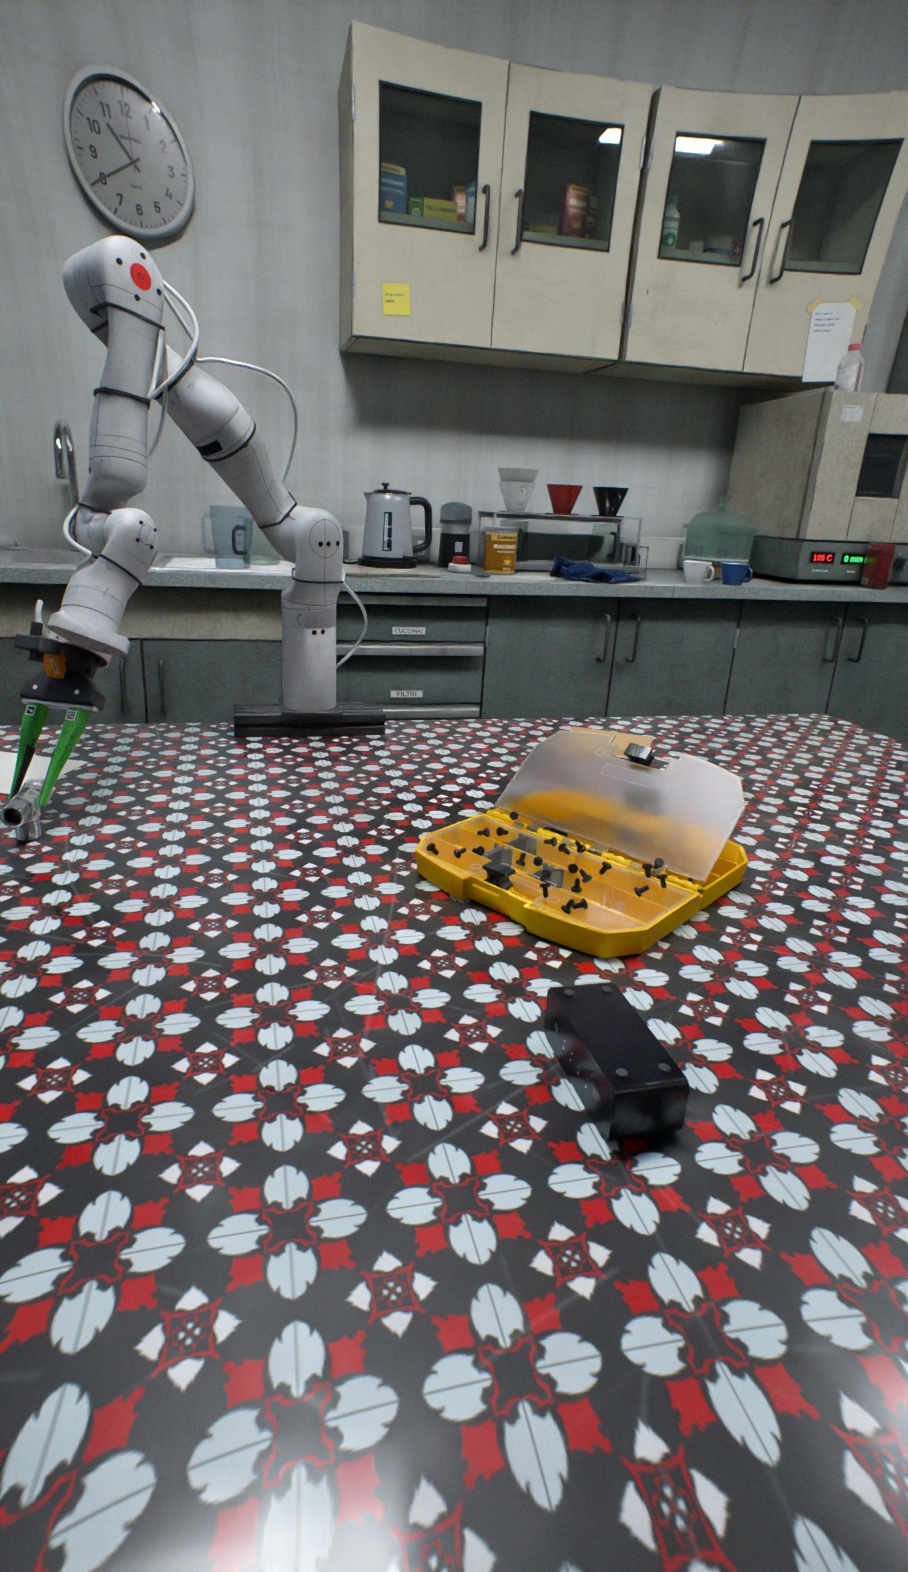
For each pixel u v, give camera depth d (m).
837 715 2.673
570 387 2.728
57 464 2.173
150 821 1.020
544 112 2.202
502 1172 0.514
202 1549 0.348
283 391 2.532
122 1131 0.532
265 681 2.203
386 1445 0.372
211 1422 0.379
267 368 2.501
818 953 0.790
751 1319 0.434
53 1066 0.588
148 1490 0.362
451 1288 0.438
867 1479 0.386
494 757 1.342
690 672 2.496
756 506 2.747
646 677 2.467
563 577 2.389
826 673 2.612
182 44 2.246
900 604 2.593
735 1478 0.376
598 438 2.804
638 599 2.380
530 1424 0.382
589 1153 0.533
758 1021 0.680
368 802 1.117
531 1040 0.641
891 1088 0.609
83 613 0.997
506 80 2.163
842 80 2.650
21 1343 0.411
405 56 2.100
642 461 2.865
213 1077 0.584
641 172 2.334
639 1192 0.505
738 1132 0.557
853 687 2.653
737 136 2.334
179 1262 0.446
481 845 0.962
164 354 1.071
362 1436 0.374
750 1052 0.640
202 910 0.812
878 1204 0.509
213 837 0.982
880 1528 0.376
